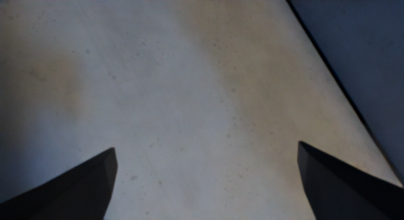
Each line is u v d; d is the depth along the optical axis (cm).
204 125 50.7
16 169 36.6
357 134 68.2
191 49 55.2
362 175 12.1
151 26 52.9
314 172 14.0
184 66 53.1
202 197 46.1
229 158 50.7
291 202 53.4
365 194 10.8
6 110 38.3
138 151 44.0
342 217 12.2
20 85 40.1
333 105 68.0
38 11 44.7
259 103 58.1
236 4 65.1
